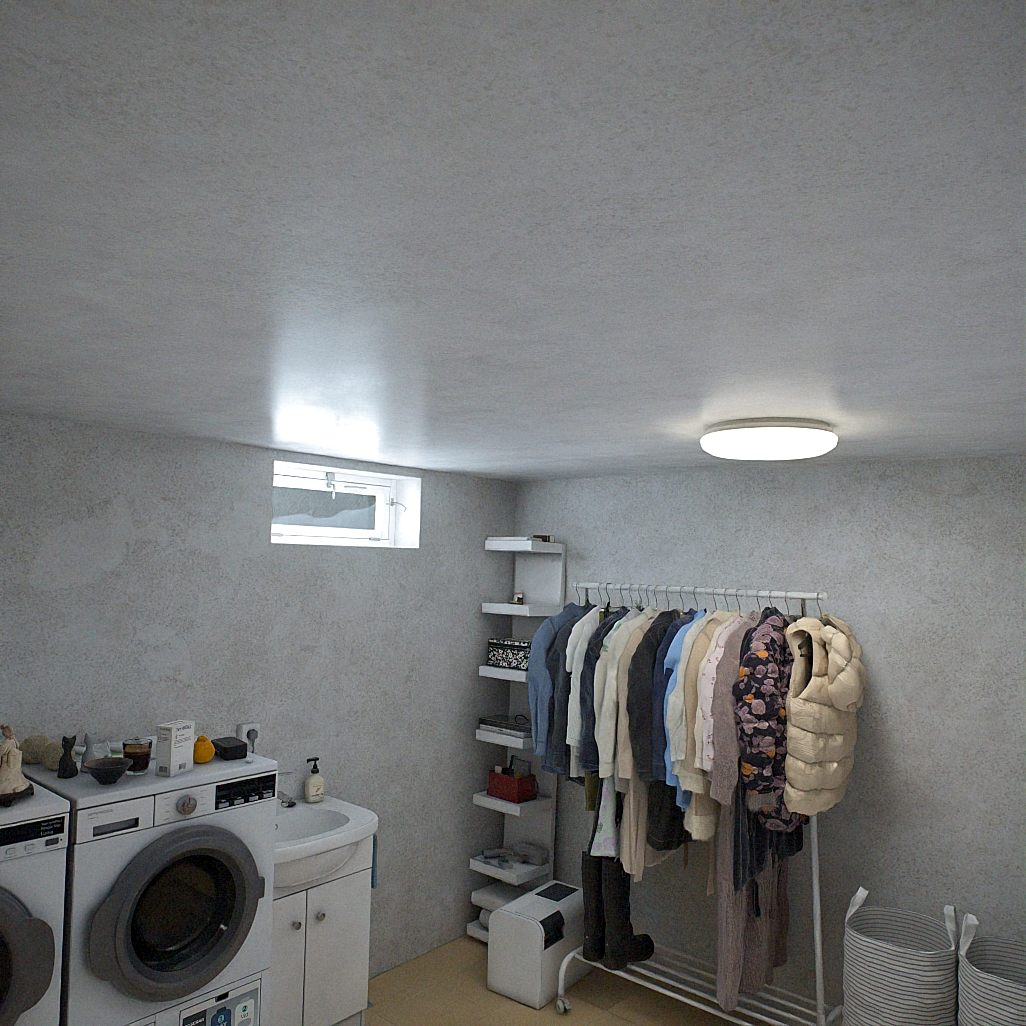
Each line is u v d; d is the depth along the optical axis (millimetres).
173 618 2950
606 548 3992
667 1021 3320
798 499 3390
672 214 976
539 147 825
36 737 2437
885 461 3172
